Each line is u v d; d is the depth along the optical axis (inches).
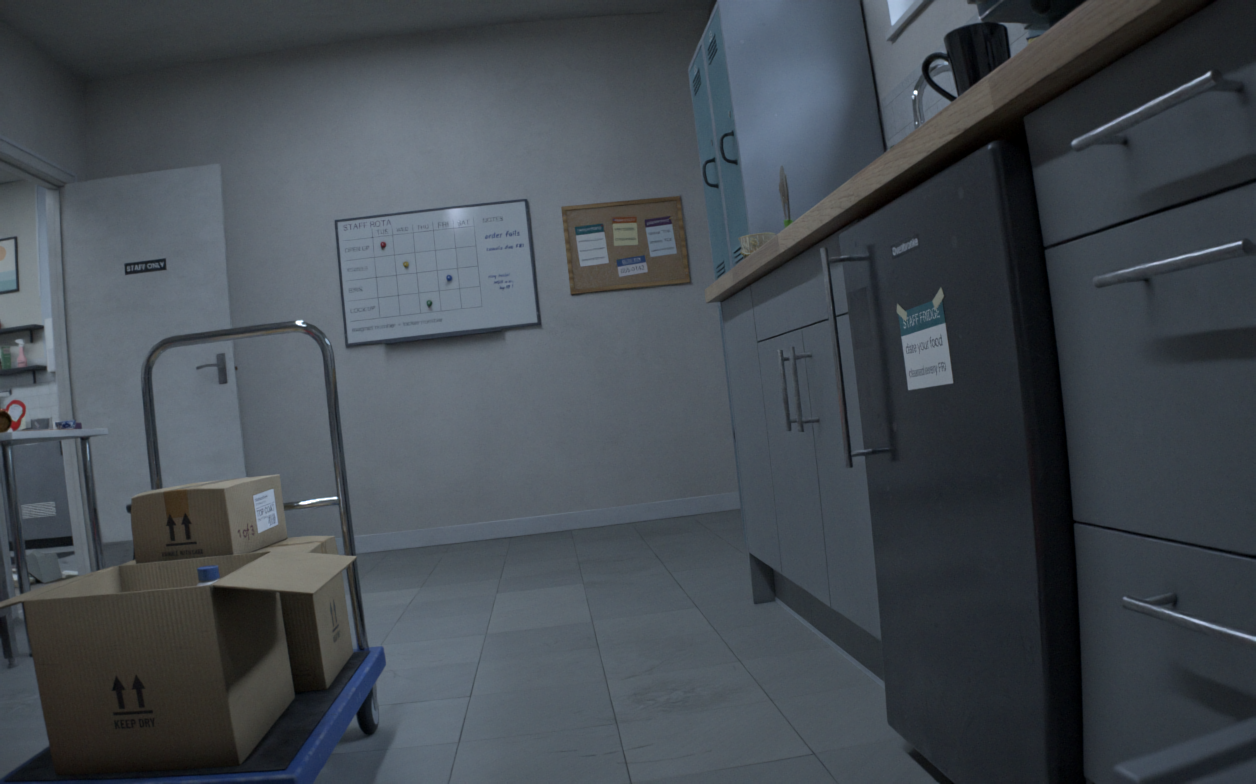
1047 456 36.81
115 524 171.70
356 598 74.16
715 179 122.75
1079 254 34.13
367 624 115.93
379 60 188.55
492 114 190.50
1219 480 27.13
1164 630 30.60
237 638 51.20
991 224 37.93
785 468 84.62
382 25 182.85
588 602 116.80
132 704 47.35
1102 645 34.88
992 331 39.10
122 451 172.38
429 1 174.86
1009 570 39.59
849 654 78.87
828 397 69.36
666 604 110.64
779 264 78.65
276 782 46.49
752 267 81.82
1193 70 25.73
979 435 41.47
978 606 43.08
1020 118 37.55
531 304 189.91
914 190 45.58
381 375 187.63
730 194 115.02
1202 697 28.39
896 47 102.04
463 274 188.78
